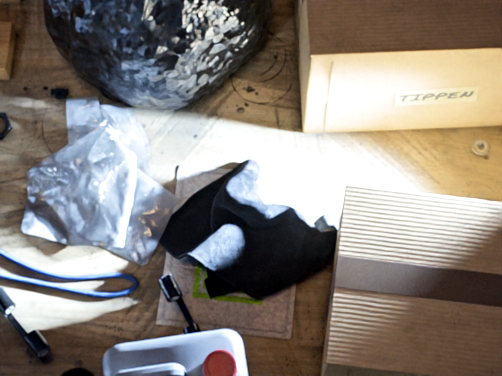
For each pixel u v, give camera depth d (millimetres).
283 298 1884
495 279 1686
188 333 1800
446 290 1680
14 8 2080
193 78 1913
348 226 1717
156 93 1920
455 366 1641
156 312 1878
